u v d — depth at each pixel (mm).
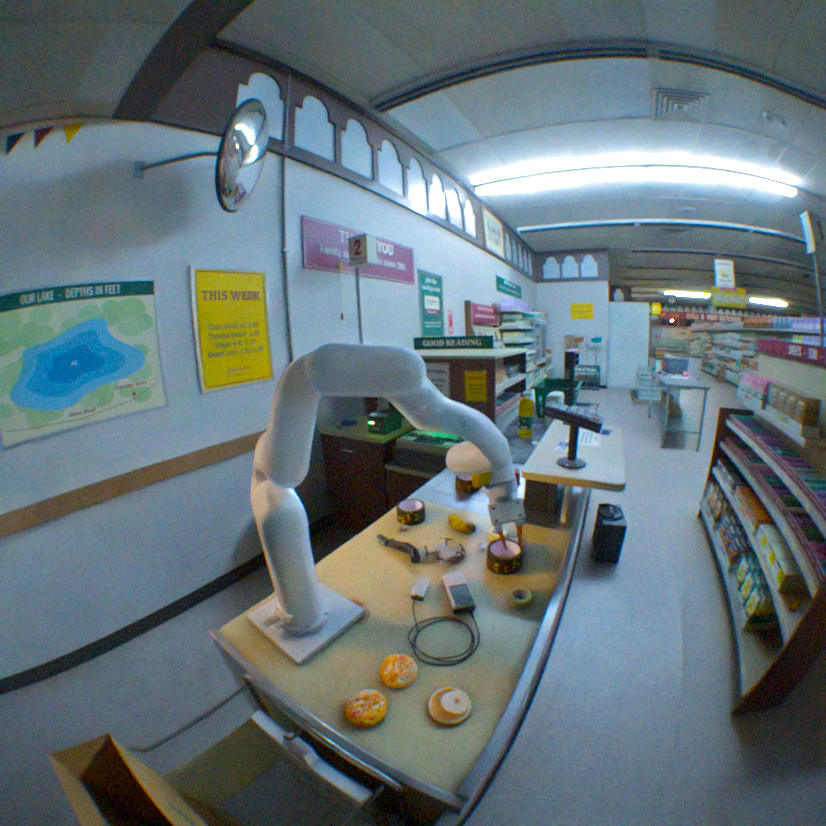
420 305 3548
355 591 772
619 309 7601
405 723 424
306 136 2014
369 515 2253
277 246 2007
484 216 4853
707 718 628
